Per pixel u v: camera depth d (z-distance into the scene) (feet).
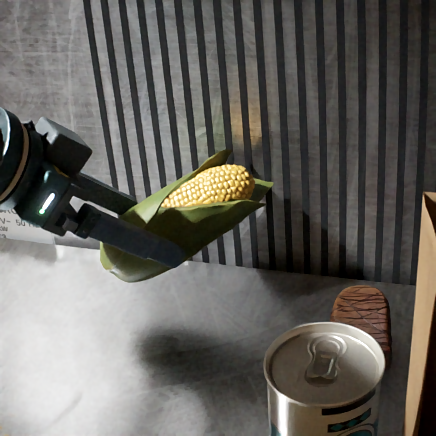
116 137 2.332
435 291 0.975
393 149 2.091
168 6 2.055
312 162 2.186
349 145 2.124
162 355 2.108
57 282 2.412
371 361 1.476
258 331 2.157
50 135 1.805
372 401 1.427
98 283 2.393
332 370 1.459
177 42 2.106
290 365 1.489
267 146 2.199
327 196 2.230
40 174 1.758
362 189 2.184
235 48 2.067
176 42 2.107
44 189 1.748
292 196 2.265
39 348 2.164
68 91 2.293
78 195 1.809
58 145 1.807
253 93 2.124
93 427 1.906
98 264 2.474
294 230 2.326
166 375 2.043
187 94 2.183
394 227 2.220
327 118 2.100
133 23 2.112
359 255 2.305
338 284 2.295
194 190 2.096
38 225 1.790
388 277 2.318
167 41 2.113
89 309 2.292
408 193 2.148
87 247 2.603
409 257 2.259
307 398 1.413
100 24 2.142
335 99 2.063
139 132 2.297
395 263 2.283
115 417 1.930
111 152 2.365
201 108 2.196
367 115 2.060
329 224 2.279
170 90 2.192
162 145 2.300
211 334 2.163
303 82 2.062
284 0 1.954
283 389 1.438
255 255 2.416
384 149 2.097
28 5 2.172
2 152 1.687
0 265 2.510
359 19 1.922
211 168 2.152
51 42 2.218
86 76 2.247
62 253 2.539
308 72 2.044
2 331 2.235
